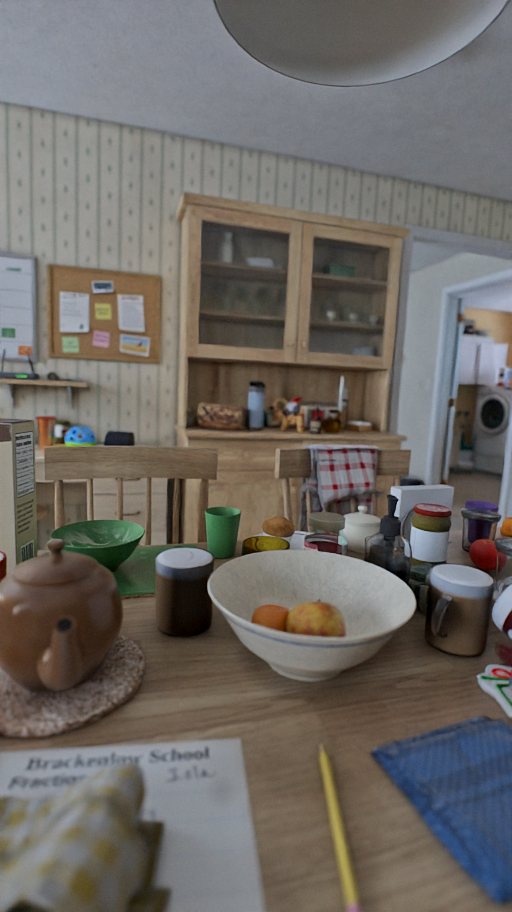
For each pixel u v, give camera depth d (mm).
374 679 545
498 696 512
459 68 1808
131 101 2129
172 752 421
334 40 650
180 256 2489
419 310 4770
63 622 400
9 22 1668
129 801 310
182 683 522
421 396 4737
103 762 406
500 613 571
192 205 2213
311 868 323
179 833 344
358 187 2708
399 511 1015
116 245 2393
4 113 2171
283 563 682
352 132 2306
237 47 1756
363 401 2910
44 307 2342
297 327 2453
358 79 674
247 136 2390
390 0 606
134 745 427
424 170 2662
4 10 1613
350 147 2451
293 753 428
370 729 463
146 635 618
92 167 2309
